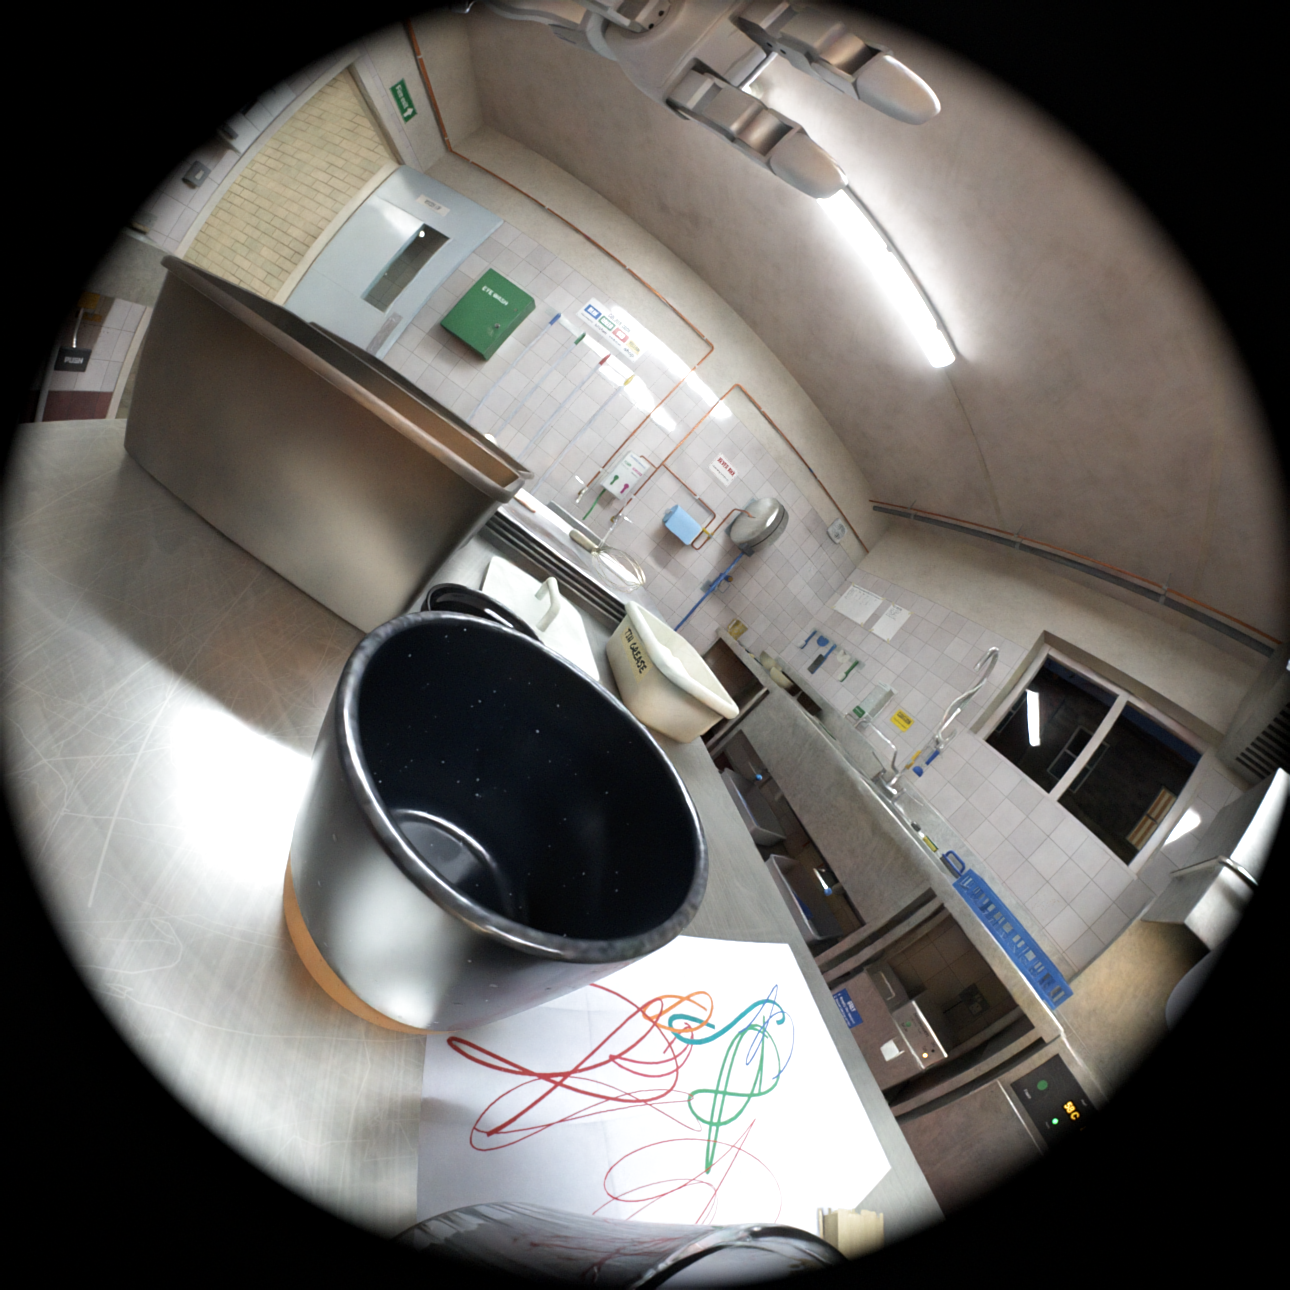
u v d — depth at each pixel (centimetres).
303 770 10.0
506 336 180.5
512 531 47.0
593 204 151.8
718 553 273.7
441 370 183.4
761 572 287.5
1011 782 131.4
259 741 9.2
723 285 181.6
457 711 10.8
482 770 12.3
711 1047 10.7
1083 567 119.8
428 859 10.8
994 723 164.0
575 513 241.2
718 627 297.3
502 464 25.7
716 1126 7.0
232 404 10.0
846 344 160.7
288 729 10.6
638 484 241.5
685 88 6.8
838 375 189.9
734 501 259.3
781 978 17.0
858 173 65.3
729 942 17.7
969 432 141.7
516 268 164.4
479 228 131.7
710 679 43.1
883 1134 7.5
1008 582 181.4
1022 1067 32.8
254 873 6.2
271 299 124.4
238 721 8.9
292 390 10.8
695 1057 9.9
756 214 113.5
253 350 9.1
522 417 208.1
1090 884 75.1
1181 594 66.8
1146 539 79.4
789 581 296.1
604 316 189.6
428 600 18.4
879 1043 77.7
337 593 16.3
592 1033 9.1
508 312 166.5
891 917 100.9
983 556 204.9
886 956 124.1
